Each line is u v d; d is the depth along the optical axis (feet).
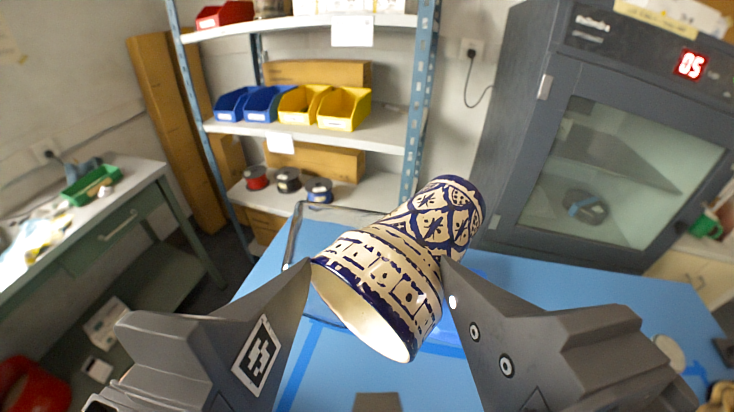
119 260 3.363
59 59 1.894
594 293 1.217
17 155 1.672
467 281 0.300
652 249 1.678
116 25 2.444
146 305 2.975
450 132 3.520
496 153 2.302
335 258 0.378
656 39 0.928
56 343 2.167
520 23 1.784
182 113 3.610
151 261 3.634
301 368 0.951
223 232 5.127
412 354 0.342
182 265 3.652
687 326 0.935
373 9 1.781
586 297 1.201
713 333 0.859
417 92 1.881
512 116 1.906
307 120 2.580
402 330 0.322
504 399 0.204
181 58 2.242
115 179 2.173
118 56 2.652
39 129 1.893
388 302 0.329
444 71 3.017
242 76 3.843
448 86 3.125
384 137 2.388
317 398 0.856
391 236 0.412
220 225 5.190
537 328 0.170
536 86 1.411
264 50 3.379
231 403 0.177
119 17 2.436
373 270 0.354
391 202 3.499
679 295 1.115
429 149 3.789
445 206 0.497
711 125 0.973
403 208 0.505
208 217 4.812
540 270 1.382
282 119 2.642
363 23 1.650
